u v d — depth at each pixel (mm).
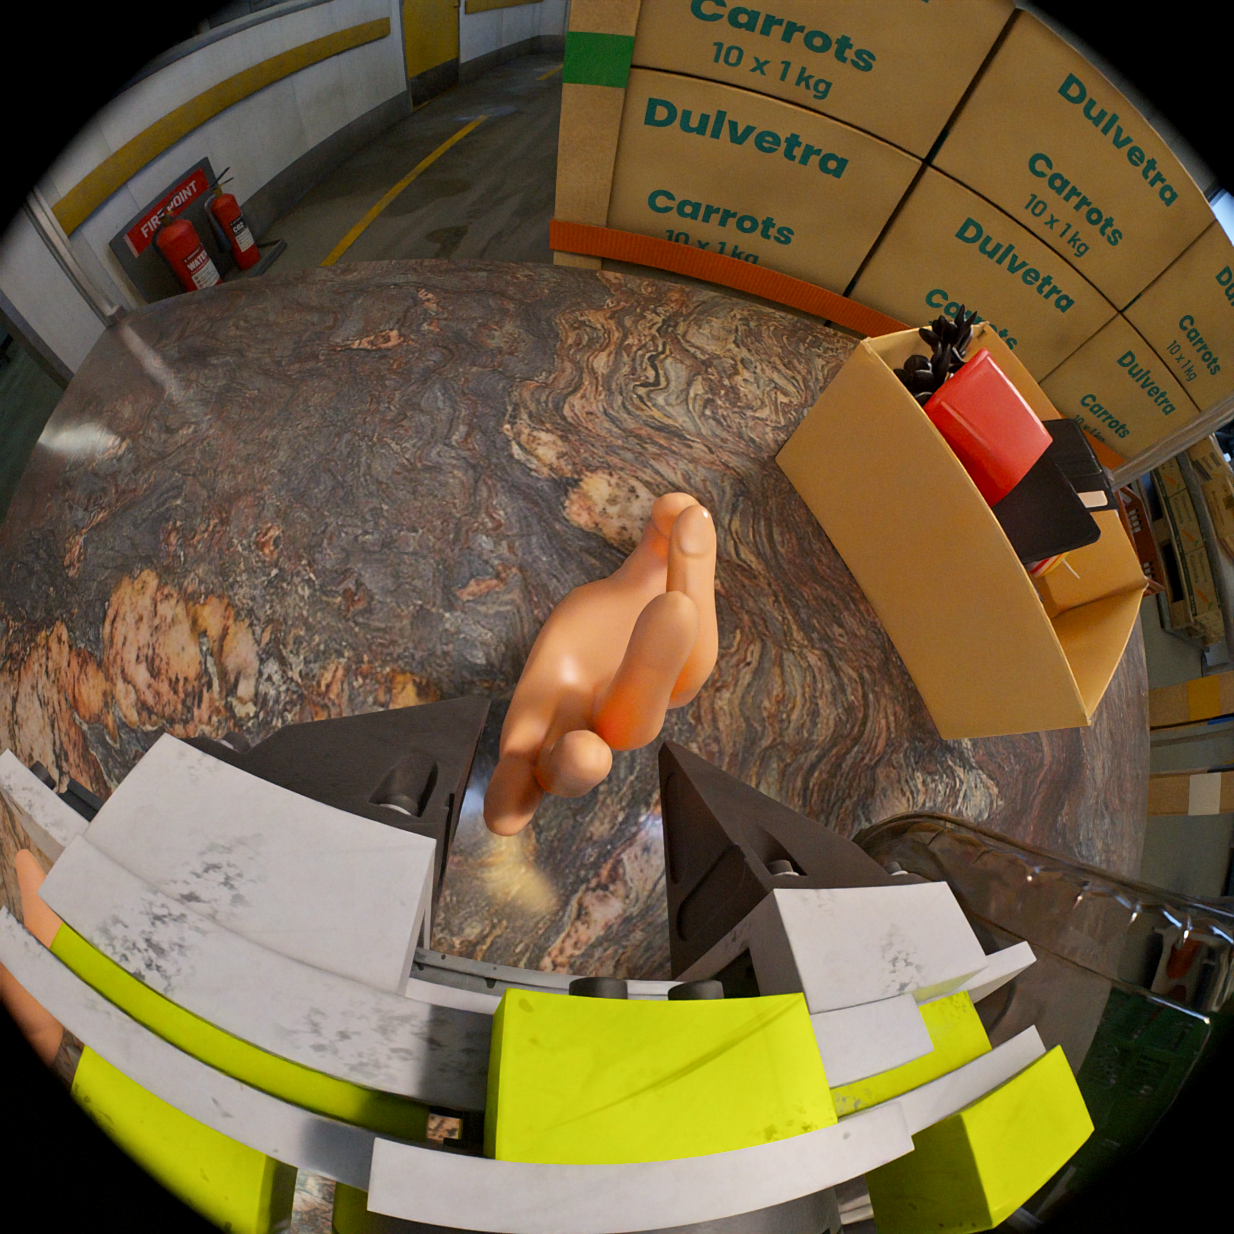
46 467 196
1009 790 246
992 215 229
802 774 231
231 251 1070
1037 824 242
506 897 196
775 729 235
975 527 170
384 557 230
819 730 238
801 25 125
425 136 1670
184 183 663
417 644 221
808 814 226
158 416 229
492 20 1710
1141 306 214
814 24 121
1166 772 359
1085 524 163
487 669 223
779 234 331
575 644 146
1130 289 206
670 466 267
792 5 109
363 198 1418
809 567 263
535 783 112
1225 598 563
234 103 600
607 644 148
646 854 211
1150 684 1349
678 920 82
